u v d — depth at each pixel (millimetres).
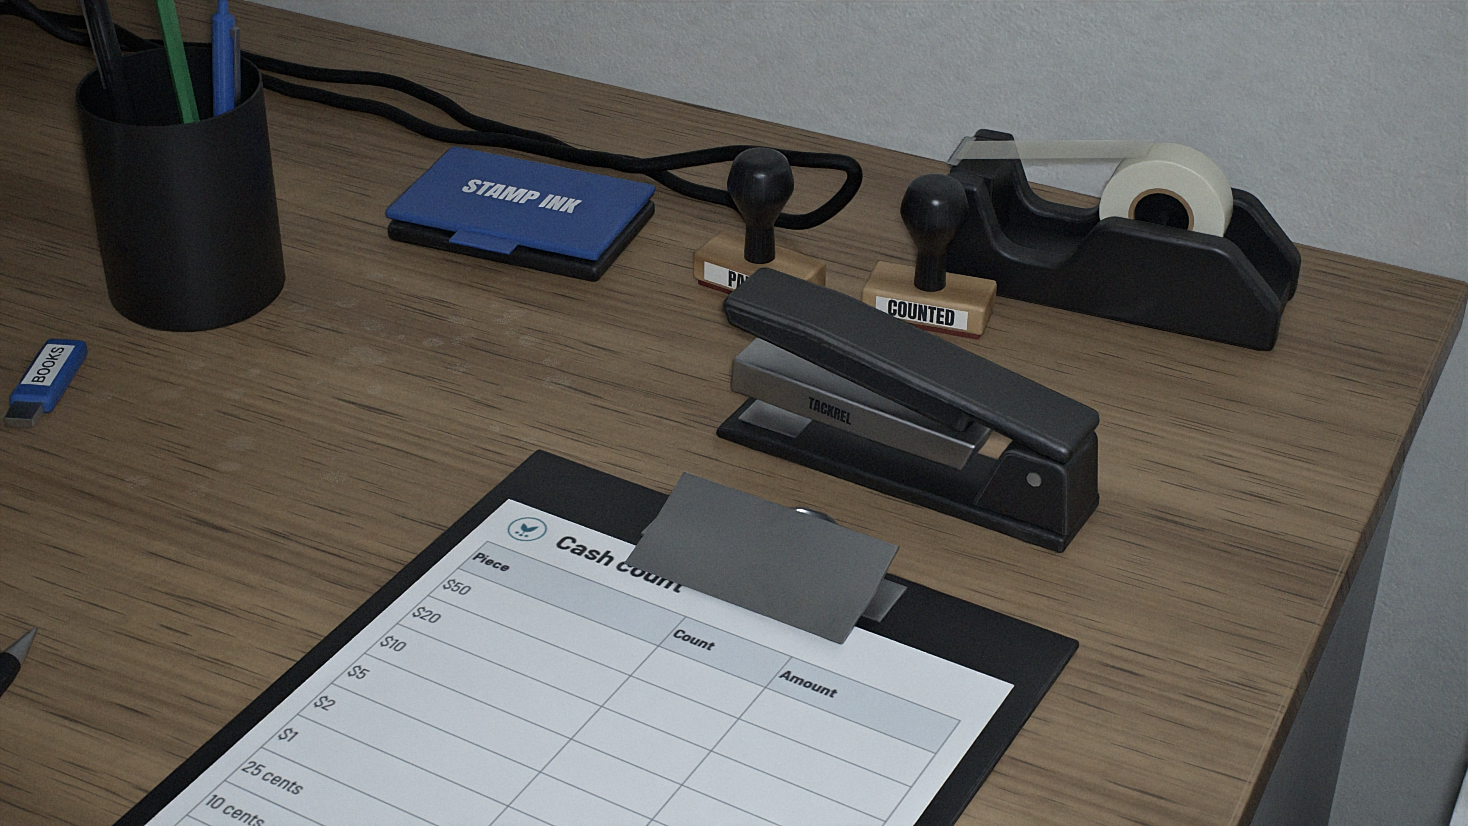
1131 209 974
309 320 982
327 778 743
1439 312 995
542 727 764
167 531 859
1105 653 805
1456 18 966
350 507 872
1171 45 1030
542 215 1026
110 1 1252
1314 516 872
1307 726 958
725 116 1144
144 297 965
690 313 990
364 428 916
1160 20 1026
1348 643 1030
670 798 737
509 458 899
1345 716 1114
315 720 766
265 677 791
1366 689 1163
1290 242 990
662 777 745
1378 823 1203
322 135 1124
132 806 738
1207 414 928
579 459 899
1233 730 772
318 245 1035
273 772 745
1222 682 792
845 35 1104
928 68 1092
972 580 838
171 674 791
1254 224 983
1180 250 953
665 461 898
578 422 920
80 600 825
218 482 885
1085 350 967
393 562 844
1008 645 802
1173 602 828
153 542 853
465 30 1206
